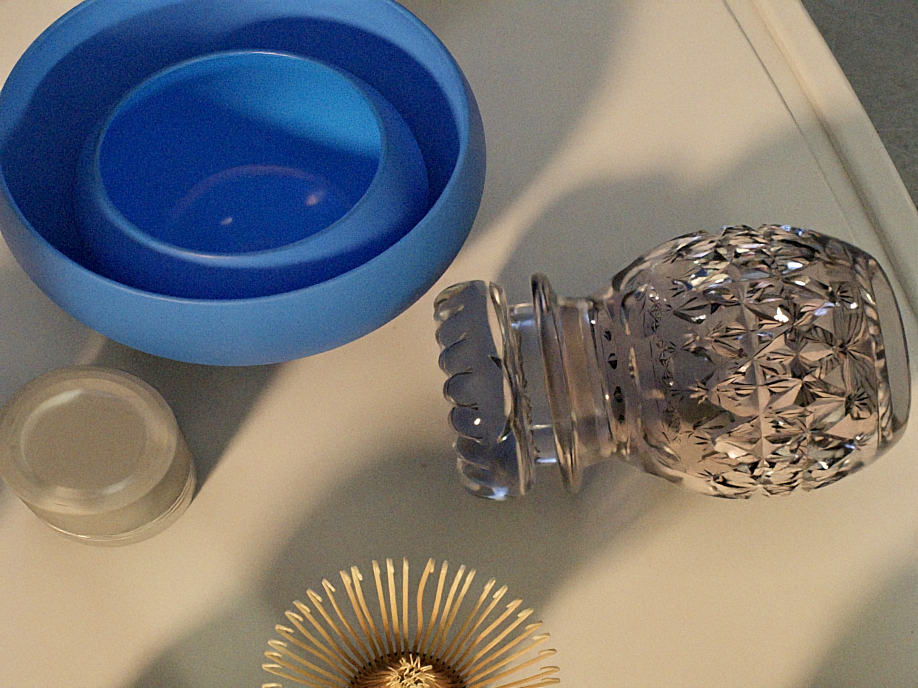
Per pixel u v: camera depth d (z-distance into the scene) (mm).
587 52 556
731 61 557
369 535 486
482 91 548
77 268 424
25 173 487
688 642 477
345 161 520
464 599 480
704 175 539
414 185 464
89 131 509
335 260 448
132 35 496
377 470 494
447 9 560
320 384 504
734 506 495
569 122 545
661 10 564
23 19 553
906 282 526
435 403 504
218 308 423
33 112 484
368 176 517
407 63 498
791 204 536
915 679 475
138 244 444
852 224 536
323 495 491
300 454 495
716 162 541
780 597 484
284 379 505
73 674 466
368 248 453
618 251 526
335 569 482
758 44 563
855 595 485
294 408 501
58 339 507
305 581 480
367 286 433
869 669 476
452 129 495
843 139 545
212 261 440
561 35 558
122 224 444
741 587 485
